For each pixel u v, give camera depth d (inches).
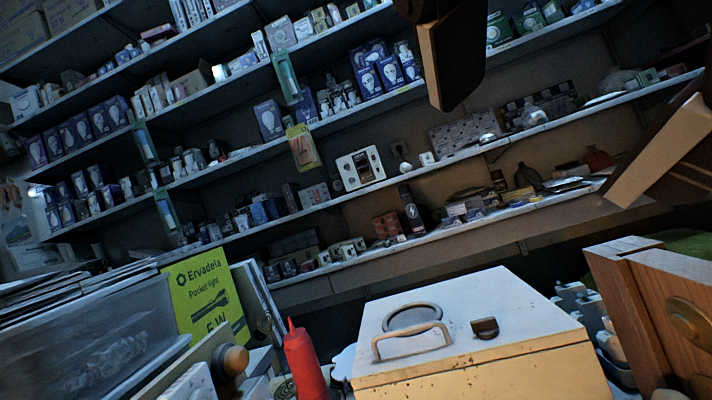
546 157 63.92
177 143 80.63
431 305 20.47
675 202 2.39
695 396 10.71
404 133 70.10
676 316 9.93
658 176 2.18
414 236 58.66
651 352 11.77
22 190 94.99
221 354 19.29
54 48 76.33
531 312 15.90
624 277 11.87
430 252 55.36
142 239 85.56
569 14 53.93
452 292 21.69
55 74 85.19
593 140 62.08
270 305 40.12
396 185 70.54
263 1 64.82
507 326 15.43
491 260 66.28
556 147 63.51
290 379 26.73
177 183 65.83
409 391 15.01
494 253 66.14
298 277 60.03
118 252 87.32
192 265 31.58
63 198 74.30
